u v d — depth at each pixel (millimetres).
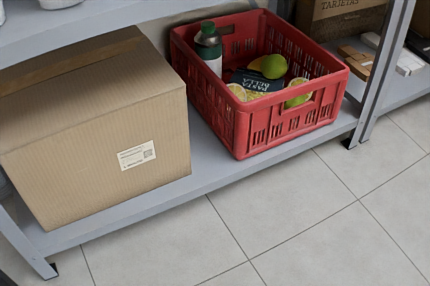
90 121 554
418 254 759
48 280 711
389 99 979
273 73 907
